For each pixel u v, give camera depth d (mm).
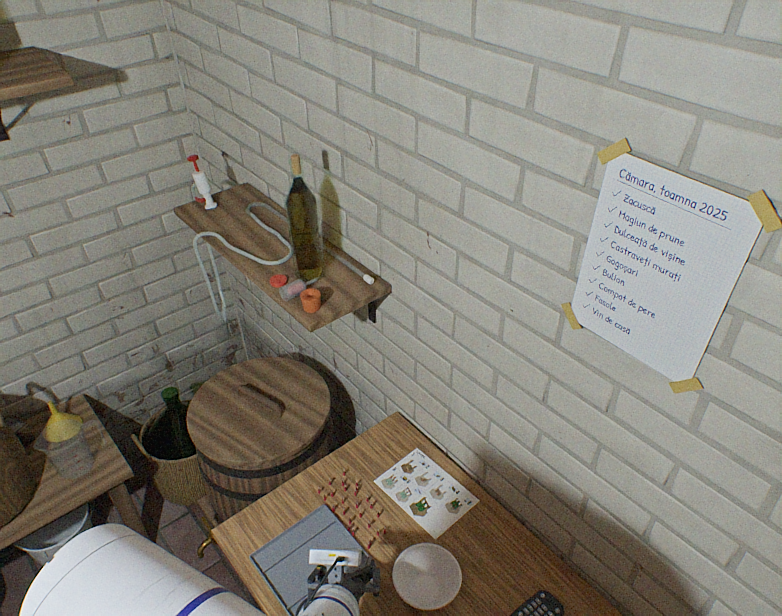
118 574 580
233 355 2618
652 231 881
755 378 865
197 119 1979
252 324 2429
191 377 2534
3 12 1613
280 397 1828
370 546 1435
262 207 1769
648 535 1169
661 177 837
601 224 941
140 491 2481
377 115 1254
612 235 934
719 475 982
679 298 893
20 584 2223
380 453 1628
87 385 2260
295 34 1361
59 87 1514
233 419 1772
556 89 909
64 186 1885
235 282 2375
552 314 1108
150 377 2413
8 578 2242
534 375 1217
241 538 1462
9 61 1584
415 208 1291
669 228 859
